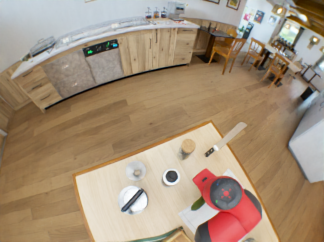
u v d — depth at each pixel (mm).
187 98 1837
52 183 1055
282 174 1196
